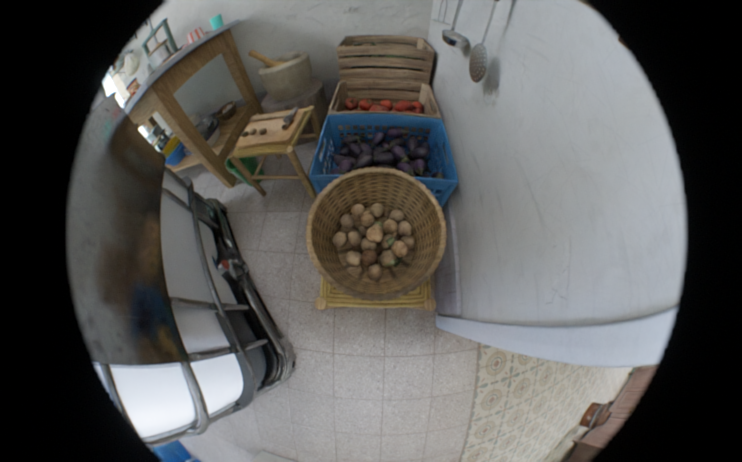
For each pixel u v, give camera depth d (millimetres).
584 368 497
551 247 205
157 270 225
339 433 514
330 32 658
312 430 511
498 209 360
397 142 672
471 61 283
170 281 280
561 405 430
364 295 316
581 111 108
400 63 647
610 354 54
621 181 73
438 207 375
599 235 115
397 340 684
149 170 274
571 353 116
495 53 246
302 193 913
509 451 371
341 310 725
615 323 64
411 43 709
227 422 448
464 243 536
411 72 688
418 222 456
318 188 577
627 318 50
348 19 586
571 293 154
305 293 746
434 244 391
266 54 710
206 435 342
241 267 745
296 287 753
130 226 166
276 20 502
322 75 946
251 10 369
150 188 271
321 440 490
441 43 529
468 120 462
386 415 558
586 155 123
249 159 780
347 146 685
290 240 826
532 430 408
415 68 665
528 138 237
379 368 641
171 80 268
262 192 878
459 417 534
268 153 608
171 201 410
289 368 557
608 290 91
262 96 1005
